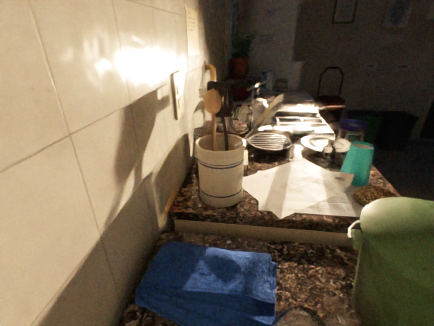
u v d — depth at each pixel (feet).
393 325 1.063
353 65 9.930
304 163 2.799
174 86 2.005
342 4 9.049
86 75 0.976
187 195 2.269
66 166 0.893
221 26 4.662
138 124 1.445
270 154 3.035
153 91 1.638
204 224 2.097
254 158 2.941
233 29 6.364
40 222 0.793
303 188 2.338
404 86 10.020
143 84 1.485
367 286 1.154
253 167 2.739
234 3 6.171
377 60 9.737
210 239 1.859
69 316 0.948
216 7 3.986
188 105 2.550
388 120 9.662
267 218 1.974
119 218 1.283
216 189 2.014
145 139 1.551
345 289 1.477
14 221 0.704
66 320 0.933
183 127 2.404
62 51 0.848
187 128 2.556
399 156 9.616
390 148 10.109
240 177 2.057
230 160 1.905
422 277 0.886
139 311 1.376
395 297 1.005
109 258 1.207
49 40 0.793
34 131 0.754
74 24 0.898
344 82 10.256
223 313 1.284
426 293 0.892
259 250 1.757
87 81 0.983
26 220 0.742
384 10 8.965
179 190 2.351
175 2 1.988
